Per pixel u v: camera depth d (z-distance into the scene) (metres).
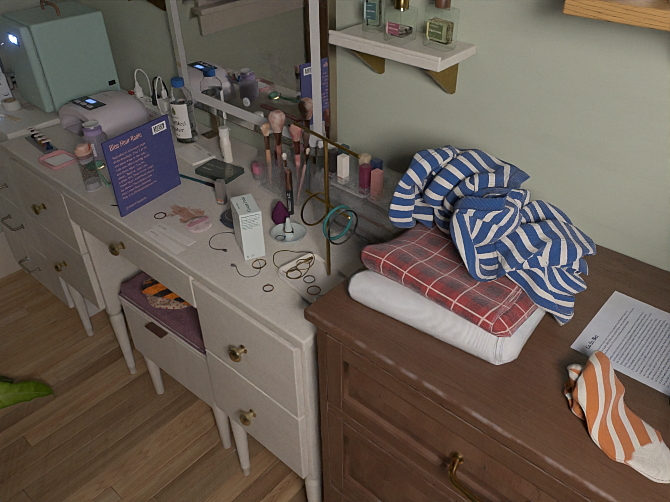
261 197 1.423
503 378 0.813
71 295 1.995
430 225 0.966
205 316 1.259
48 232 1.747
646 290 0.960
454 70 1.117
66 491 1.630
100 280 1.702
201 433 1.773
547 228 0.847
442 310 0.867
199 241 1.277
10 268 2.401
